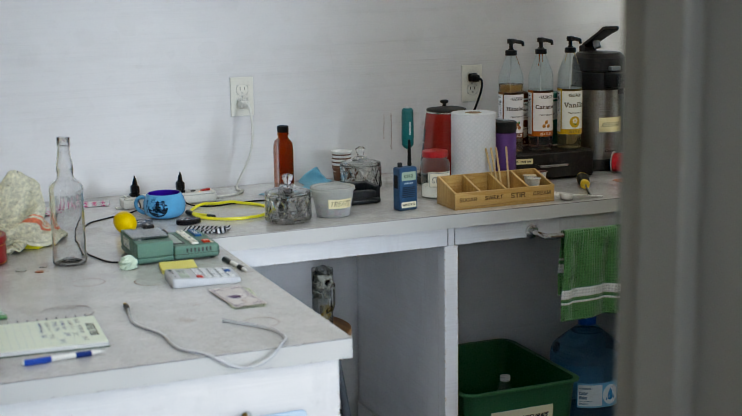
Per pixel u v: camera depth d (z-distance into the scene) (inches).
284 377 94.50
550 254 174.49
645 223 35.41
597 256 142.18
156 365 89.85
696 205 34.05
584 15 170.30
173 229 132.36
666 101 34.05
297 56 156.43
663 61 34.01
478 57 165.53
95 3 146.37
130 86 149.45
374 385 161.79
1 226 125.59
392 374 156.22
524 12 166.91
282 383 94.52
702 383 34.67
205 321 99.62
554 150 157.54
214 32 152.10
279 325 98.30
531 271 173.82
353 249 135.11
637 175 36.61
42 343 93.34
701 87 33.49
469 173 145.77
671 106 33.87
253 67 154.59
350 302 164.56
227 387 92.96
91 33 146.77
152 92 150.53
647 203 35.24
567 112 157.48
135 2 148.04
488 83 166.68
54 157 147.55
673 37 33.52
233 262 116.65
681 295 34.36
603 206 144.84
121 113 149.59
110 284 111.00
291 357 93.57
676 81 33.57
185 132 152.81
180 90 151.74
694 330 34.72
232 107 154.24
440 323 141.57
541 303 175.26
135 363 89.74
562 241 141.48
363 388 165.27
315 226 132.79
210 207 143.28
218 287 109.53
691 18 33.02
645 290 35.69
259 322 99.16
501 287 172.49
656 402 35.66
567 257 140.79
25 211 126.30
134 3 148.02
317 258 133.76
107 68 148.11
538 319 175.51
